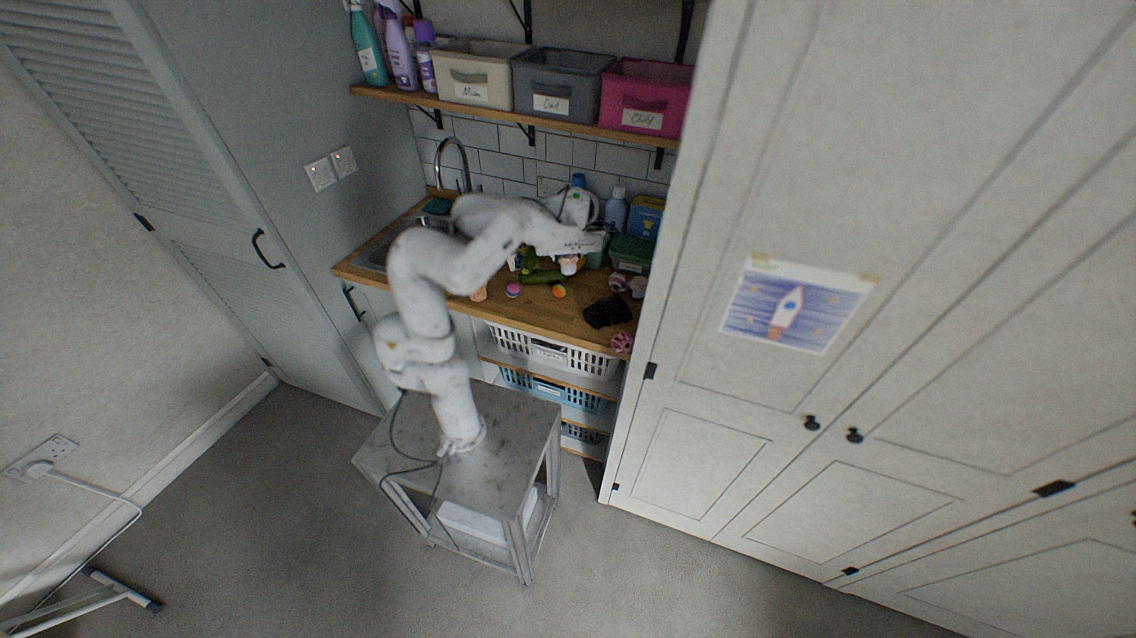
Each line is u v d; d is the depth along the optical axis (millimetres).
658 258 745
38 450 1281
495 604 1435
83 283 1286
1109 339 584
